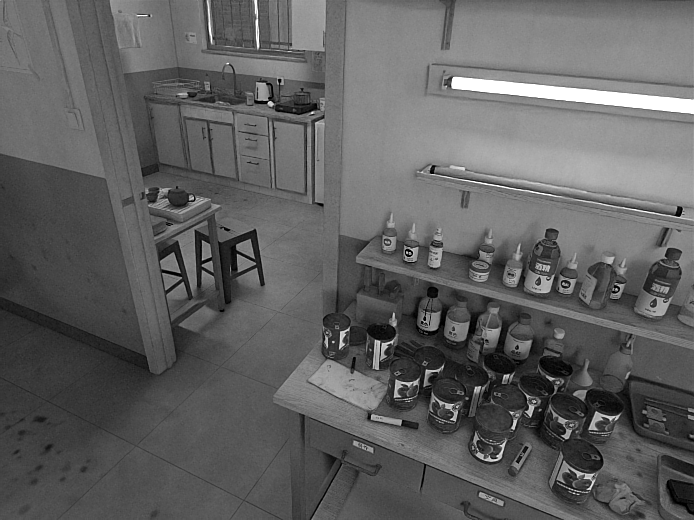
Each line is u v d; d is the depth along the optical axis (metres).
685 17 0.993
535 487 1.064
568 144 1.193
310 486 1.976
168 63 5.232
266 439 2.179
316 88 4.752
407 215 1.476
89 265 2.360
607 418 1.128
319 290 3.330
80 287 2.487
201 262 3.259
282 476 2.012
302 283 3.405
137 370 2.547
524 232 1.340
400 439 1.168
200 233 3.072
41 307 2.769
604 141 1.156
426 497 1.716
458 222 1.413
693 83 1.034
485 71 1.161
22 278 2.715
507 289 1.285
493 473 1.092
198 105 4.773
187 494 1.922
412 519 1.659
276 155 4.633
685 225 1.046
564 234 1.295
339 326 1.384
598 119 1.141
